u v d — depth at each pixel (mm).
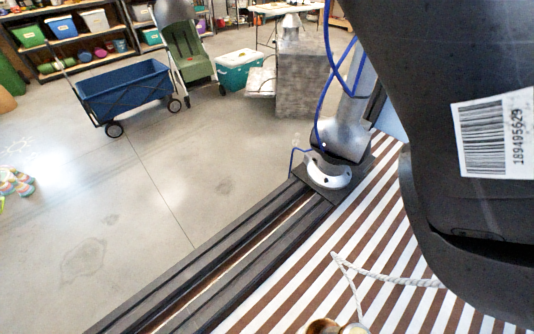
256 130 2117
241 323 317
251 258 353
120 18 3842
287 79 1933
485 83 52
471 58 51
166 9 1903
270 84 2196
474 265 85
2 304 1021
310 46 1818
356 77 281
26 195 1542
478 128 58
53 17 2951
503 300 83
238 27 5133
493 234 72
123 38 3750
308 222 400
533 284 69
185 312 295
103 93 1728
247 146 1948
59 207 1481
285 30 1879
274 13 2491
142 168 1764
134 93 1940
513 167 56
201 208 1485
